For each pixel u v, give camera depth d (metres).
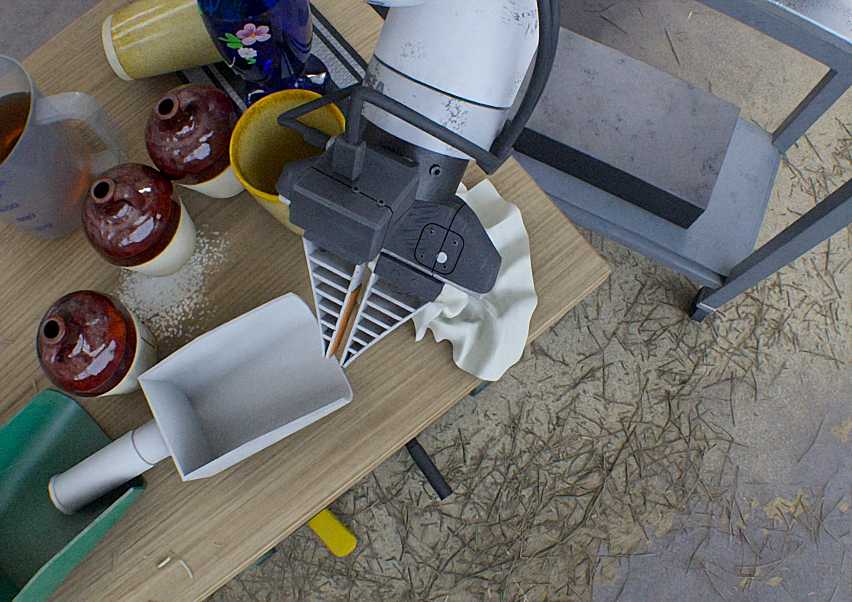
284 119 0.375
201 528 0.496
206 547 0.492
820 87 1.038
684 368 1.358
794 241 0.917
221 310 0.536
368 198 0.286
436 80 0.309
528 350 1.371
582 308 1.390
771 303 1.387
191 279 0.542
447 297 0.509
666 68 1.522
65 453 0.507
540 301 0.535
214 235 0.550
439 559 1.278
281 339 0.511
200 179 0.490
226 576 0.488
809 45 0.580
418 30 0.304
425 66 0.307
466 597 1.260
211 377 0.513
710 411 1.337
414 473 1.317
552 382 1.356
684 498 1.299
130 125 0.576
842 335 1.369
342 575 1.268
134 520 0.497
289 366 0.507
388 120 0.323
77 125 0.578
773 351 1.363
